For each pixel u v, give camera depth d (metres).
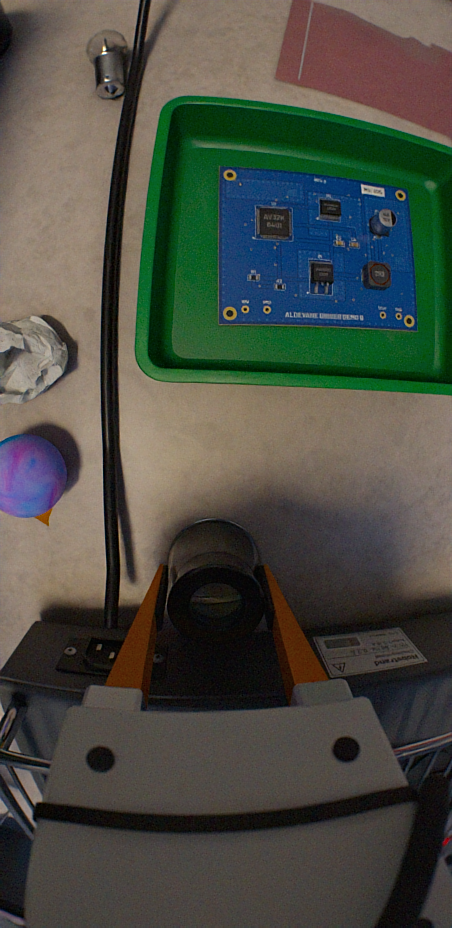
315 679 0.097
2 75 0.124
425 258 0.171
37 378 0.134
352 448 0.177
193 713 0.069
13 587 0.155
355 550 0.182
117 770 0.052
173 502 0.165
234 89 0.149
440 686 0.136
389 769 0.055
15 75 0.126
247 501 0.170
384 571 0.187
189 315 0.155
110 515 0.145
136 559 0.164
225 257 0.153
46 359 0.137
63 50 0.129
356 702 0.074
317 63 0.154
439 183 0.165
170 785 0.051
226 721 0.068
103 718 0.063
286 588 0.178
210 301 0.156
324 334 0.166
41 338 0.132
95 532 0.160
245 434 0.167
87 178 0.143
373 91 0.161
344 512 0.179
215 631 0.131
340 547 0.181
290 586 0.178
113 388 0.150
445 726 0.142
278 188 0.153
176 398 0.161
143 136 0.145
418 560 0.190
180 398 0.161
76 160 0.141
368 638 0.164
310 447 0.173
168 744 0.060
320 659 0.148
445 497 0.189
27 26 0.119
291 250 0.157
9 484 0.118
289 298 0.159
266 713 0.071
